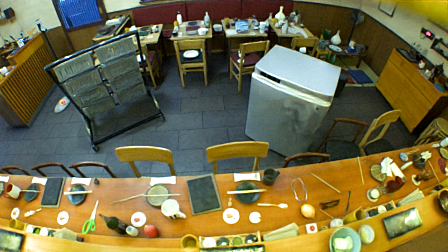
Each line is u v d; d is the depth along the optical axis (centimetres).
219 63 355.4
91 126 263.5
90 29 347.5
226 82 317.7
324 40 302.7
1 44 311.5
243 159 225.3
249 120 222.5
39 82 289.3
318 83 159.1
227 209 116.9
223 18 363.9
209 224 111.1
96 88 215.0
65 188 123.8
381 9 286.3
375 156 135.4
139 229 108.3
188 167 220.1
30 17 298.8
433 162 125.1
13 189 108.3
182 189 126.3
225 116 269.3
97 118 273.7
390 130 244.1
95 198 120.3
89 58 173.7
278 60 182.3
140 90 259.9
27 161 221.5
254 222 110.2
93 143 229.0
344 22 373.7
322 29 389.1
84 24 335.9
